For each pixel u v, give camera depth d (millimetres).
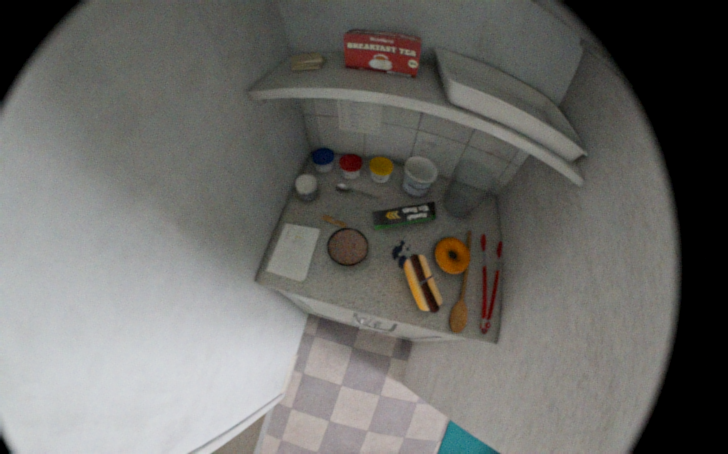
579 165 188
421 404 1115
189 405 374
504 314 447
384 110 478
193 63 183
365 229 586
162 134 202
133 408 222
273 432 1156
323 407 1187
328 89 282
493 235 535
